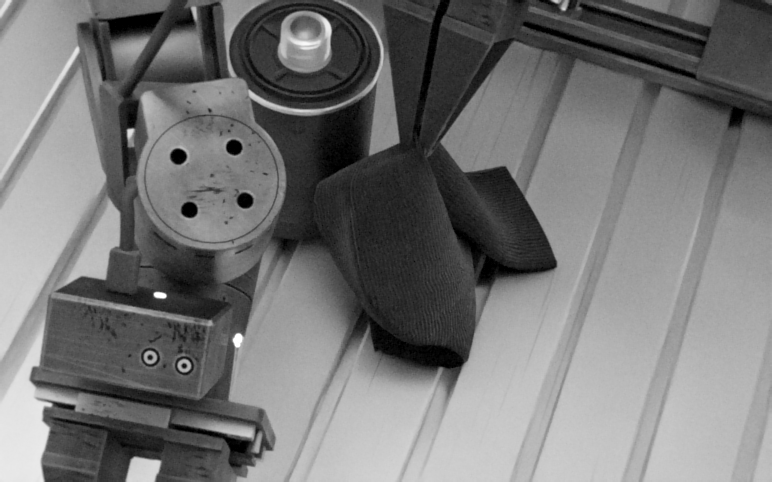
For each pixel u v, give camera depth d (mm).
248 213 696
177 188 694
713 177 1018
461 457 886
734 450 901
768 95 995
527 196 985
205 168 698
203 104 704
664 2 1079
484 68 844
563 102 1026
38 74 1008
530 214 973
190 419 737
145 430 731
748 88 996
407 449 886
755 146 1019
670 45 1018
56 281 942
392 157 865
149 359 676
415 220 852
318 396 900
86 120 991
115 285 694
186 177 695
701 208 990
